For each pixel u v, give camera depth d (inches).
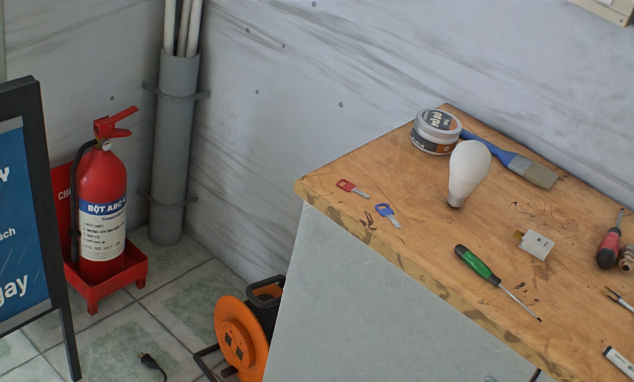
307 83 60.87
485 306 34.66
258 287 61.41
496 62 48.04
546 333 33.92
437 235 38.52
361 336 42.28
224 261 79.40
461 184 39.24
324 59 58.57
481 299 35.02
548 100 46.42
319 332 44.91
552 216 42.34
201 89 71.04
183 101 68.53
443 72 51.26
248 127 68.23
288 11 59.30
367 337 41.95
